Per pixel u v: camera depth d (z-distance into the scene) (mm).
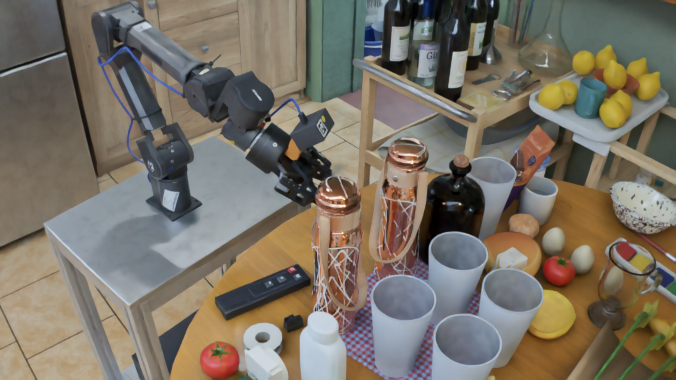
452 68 1483
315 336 767
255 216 1227
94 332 1377
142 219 1207
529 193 1141
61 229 1171
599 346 898
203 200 1264
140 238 1160
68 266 1236
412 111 3059
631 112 1531
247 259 1074
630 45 1729
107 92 2337
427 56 1543
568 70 1767
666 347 903
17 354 1744
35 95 1904
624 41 1739
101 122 2385
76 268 1257
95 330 1386
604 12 1750
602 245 1134
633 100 1591
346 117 2985
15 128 1908
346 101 3121
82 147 2132
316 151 1027
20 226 2097
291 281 1011
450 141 1860
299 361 898
